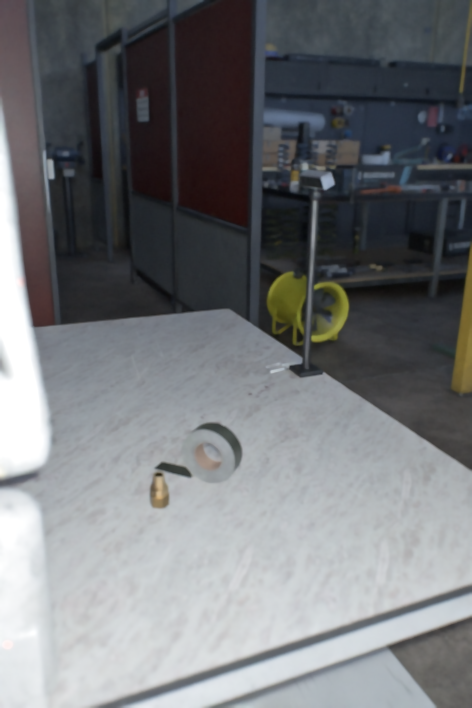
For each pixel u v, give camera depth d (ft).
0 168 1.602
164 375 4.643
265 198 23.330
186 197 12.886
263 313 15.162
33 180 8.303
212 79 10.826
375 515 2.953
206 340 5.446
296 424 3.877
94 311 15.172
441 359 12.148
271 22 23.291
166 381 4.531
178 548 2.702
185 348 5.236
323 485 3.203
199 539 2.764
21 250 8.525
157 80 13.765
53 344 5.299
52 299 8.901
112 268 20.058
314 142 23.811
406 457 3.492
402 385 10.853
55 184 22.125
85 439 3.657
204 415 3.988
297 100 24.556
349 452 3.540
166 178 14.019
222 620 2.304
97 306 15.615
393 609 2.374
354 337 13.423
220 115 10.688
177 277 14.082
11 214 1.649
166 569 2.571
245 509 2.989
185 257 13.423
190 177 12.506
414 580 2.523
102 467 3.352
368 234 25.632
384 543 2.751
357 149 24.594
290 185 15.864
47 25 20.470
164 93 13.414
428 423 9.420
